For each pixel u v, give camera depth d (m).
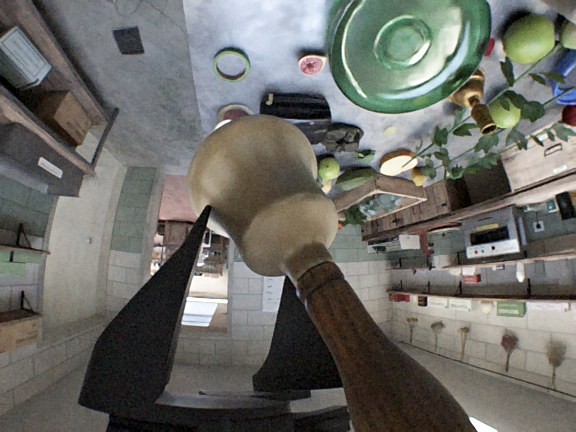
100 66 0.830
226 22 0.189
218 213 0.085
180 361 1.771
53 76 0.614
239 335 2.017
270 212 0.061
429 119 0.335
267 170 0.073
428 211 1.567
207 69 0.265
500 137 0.315
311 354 0.069
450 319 1.521
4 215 0.588
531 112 0.174
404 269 2.190
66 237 1.799
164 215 5.101
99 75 0.894
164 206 4.198
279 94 0.326
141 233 2.093
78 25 0.519
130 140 1.712
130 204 2.150
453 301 1.416
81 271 1.755
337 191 0.799
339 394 1.303
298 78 0.288
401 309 2.314
